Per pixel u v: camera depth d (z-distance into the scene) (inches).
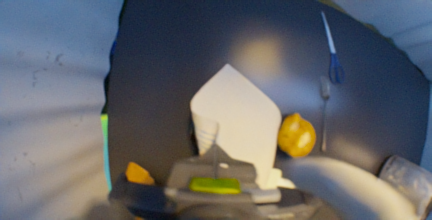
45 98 5.98
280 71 12.09
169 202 4.17
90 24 8.72
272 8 11.65
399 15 6.38
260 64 12.13
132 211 3.95
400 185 7.59
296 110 12.25
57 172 6.99
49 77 6.26
